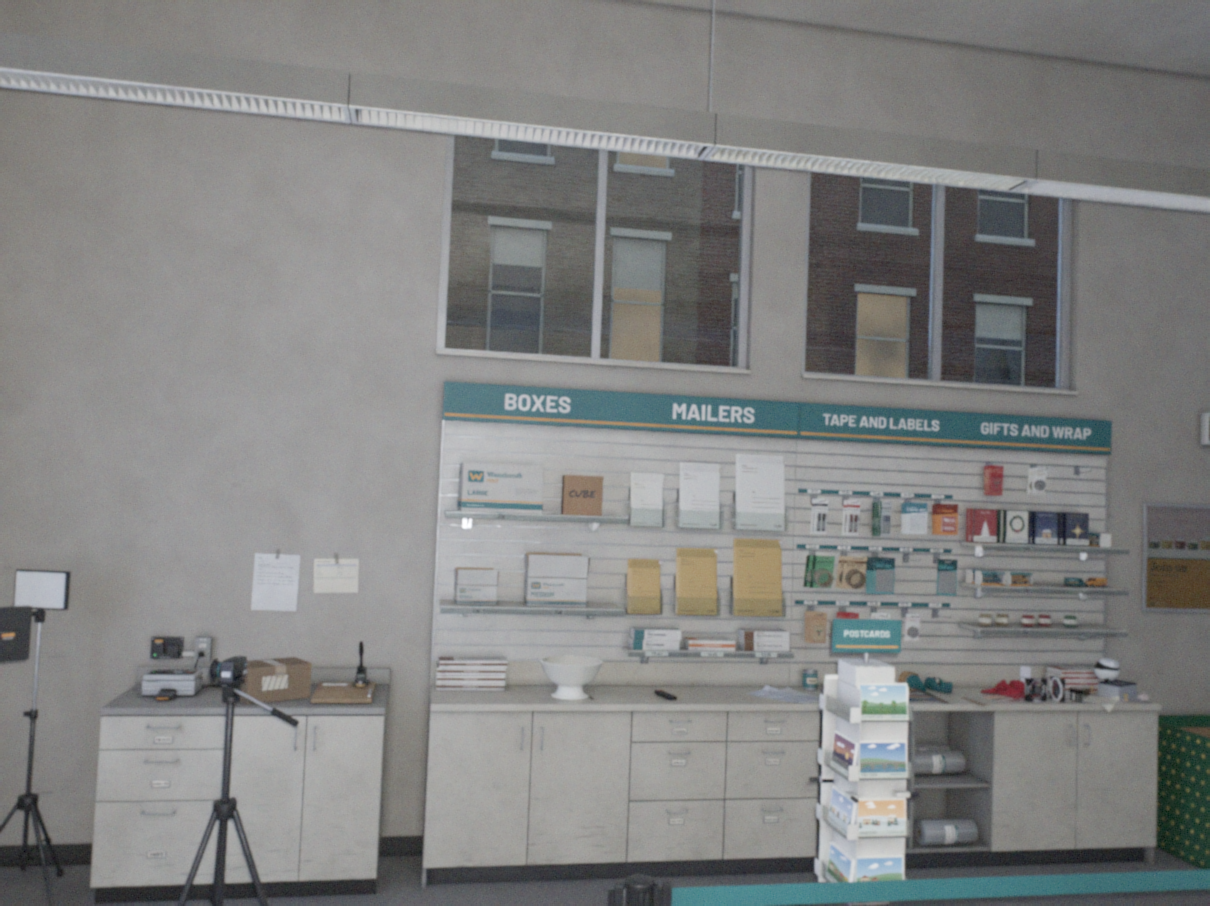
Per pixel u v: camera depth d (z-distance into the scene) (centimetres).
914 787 499.2
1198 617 580.3
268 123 493.7
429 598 499.2
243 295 488.3
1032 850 514.2
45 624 466.1
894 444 548.2
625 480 518.2
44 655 465.5
